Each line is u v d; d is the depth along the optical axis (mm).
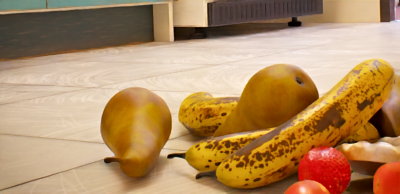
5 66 1679
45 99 1165
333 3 2966
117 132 701
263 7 2474
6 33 1813
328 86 1209
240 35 2414
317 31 2487
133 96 723
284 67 703
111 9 2112
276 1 2545
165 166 713
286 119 687
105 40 2090
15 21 1835
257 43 2084
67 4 1871
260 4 2462
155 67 1564
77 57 1839
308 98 691
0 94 1236
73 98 1166
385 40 2051
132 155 647
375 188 555
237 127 726
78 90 1254
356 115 627
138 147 664
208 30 2716
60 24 1955
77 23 2004
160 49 1990
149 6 2245
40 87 1307
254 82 702
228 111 780
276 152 607
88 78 1413
